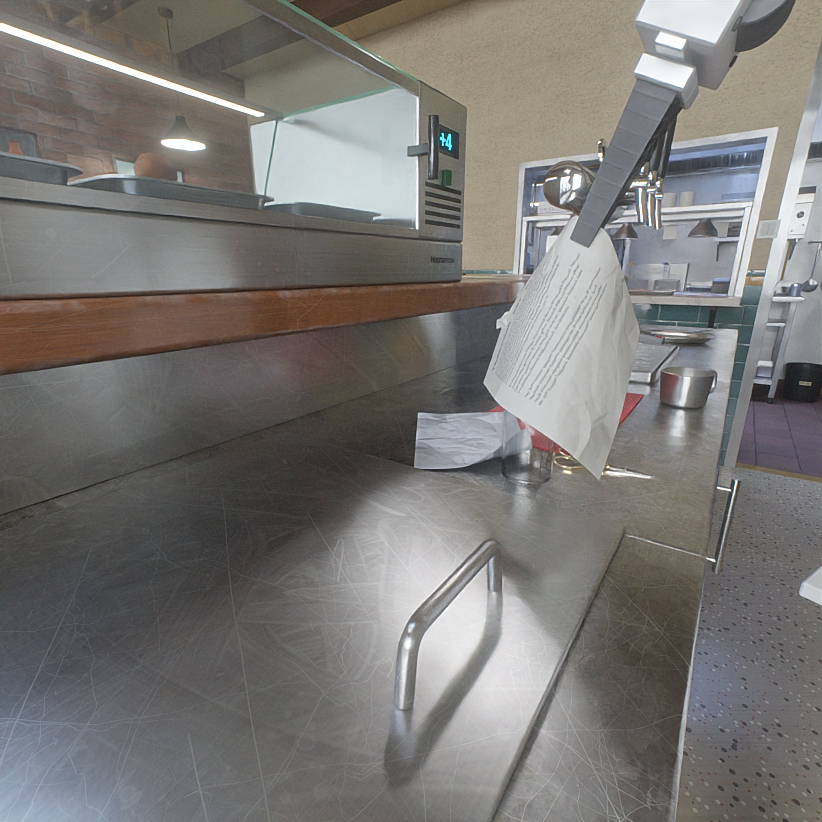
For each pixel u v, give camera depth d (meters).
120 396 0.454
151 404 0.481
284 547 0.337
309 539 0.348
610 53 2.555
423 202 0.634
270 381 0.604
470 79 3.005
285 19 0.417
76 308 0.313
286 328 0.463
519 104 2.875
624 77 2.545
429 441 0.559
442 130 0.640
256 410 0.593
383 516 0.381
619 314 0.376
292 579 0.302
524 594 0.289
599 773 0.192
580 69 2.651
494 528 0.363
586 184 0.837
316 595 0.288
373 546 0.339
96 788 0.181
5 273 0.288
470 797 0.177
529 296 0.380
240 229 0.414
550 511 0.389
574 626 0.263
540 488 0.443
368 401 0.735
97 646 0.248
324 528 0.363
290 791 0.179
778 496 2.359
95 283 0.328
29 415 0.397
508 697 0.219
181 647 0.247
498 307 1.139
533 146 2.887
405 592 0.291
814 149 3.827
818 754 1.112
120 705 0.215
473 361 1.056
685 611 0.283
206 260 0.393
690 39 0.247
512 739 0.199
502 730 0.203
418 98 0.592
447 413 0.674
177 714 0.210
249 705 0.214
